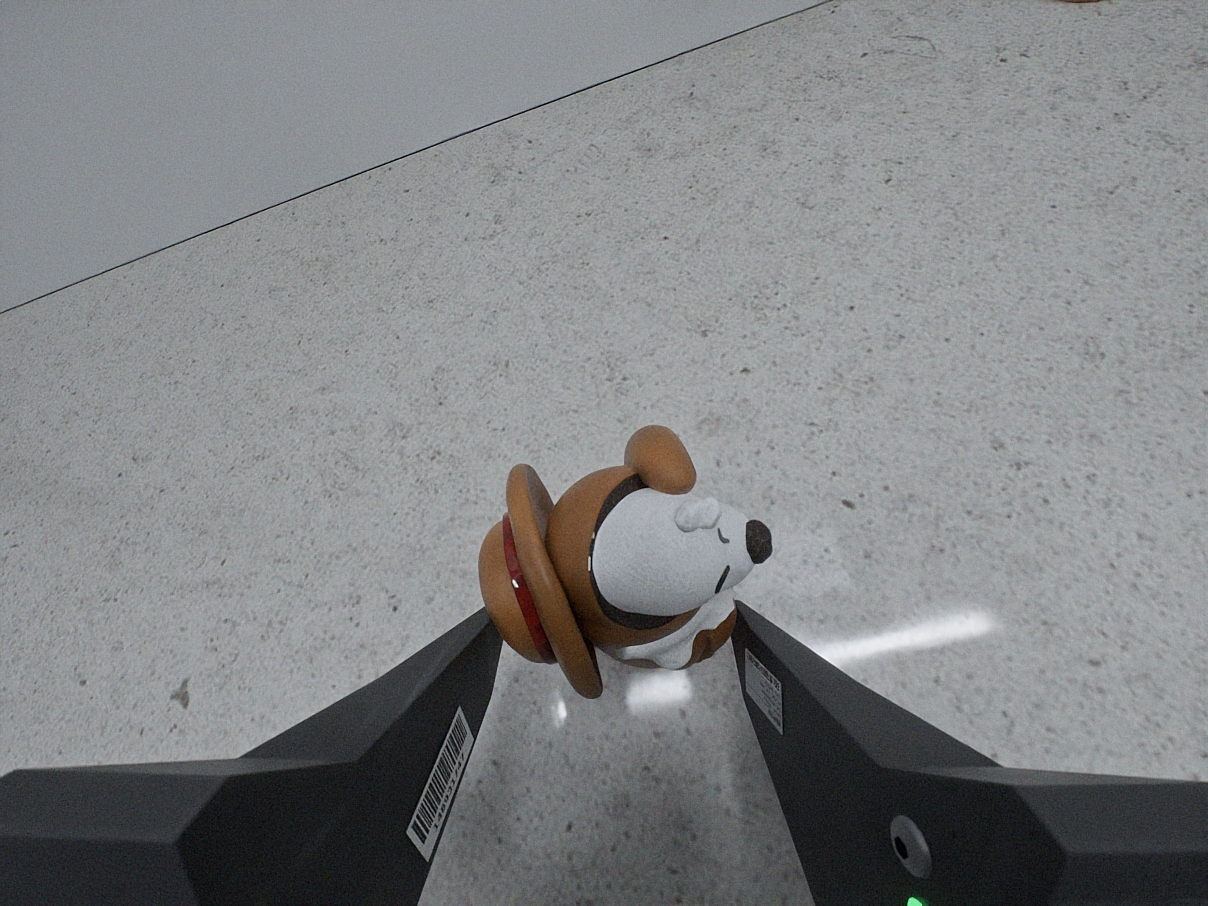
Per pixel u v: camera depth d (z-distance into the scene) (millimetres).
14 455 236
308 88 219
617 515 80
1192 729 111
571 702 142
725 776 127
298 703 159
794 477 152
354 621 166
